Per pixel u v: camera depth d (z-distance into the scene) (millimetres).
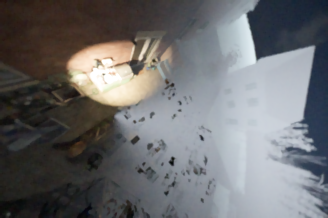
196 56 9250
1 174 1997
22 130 1642
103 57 2329
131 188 3935
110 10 1417
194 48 9043
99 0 1221
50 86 2130
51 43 1349
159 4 1856
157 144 4223
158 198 4899
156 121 5115
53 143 2525
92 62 2261
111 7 1384
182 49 7481
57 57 1601
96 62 2176
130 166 3971
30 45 1226
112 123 3468
